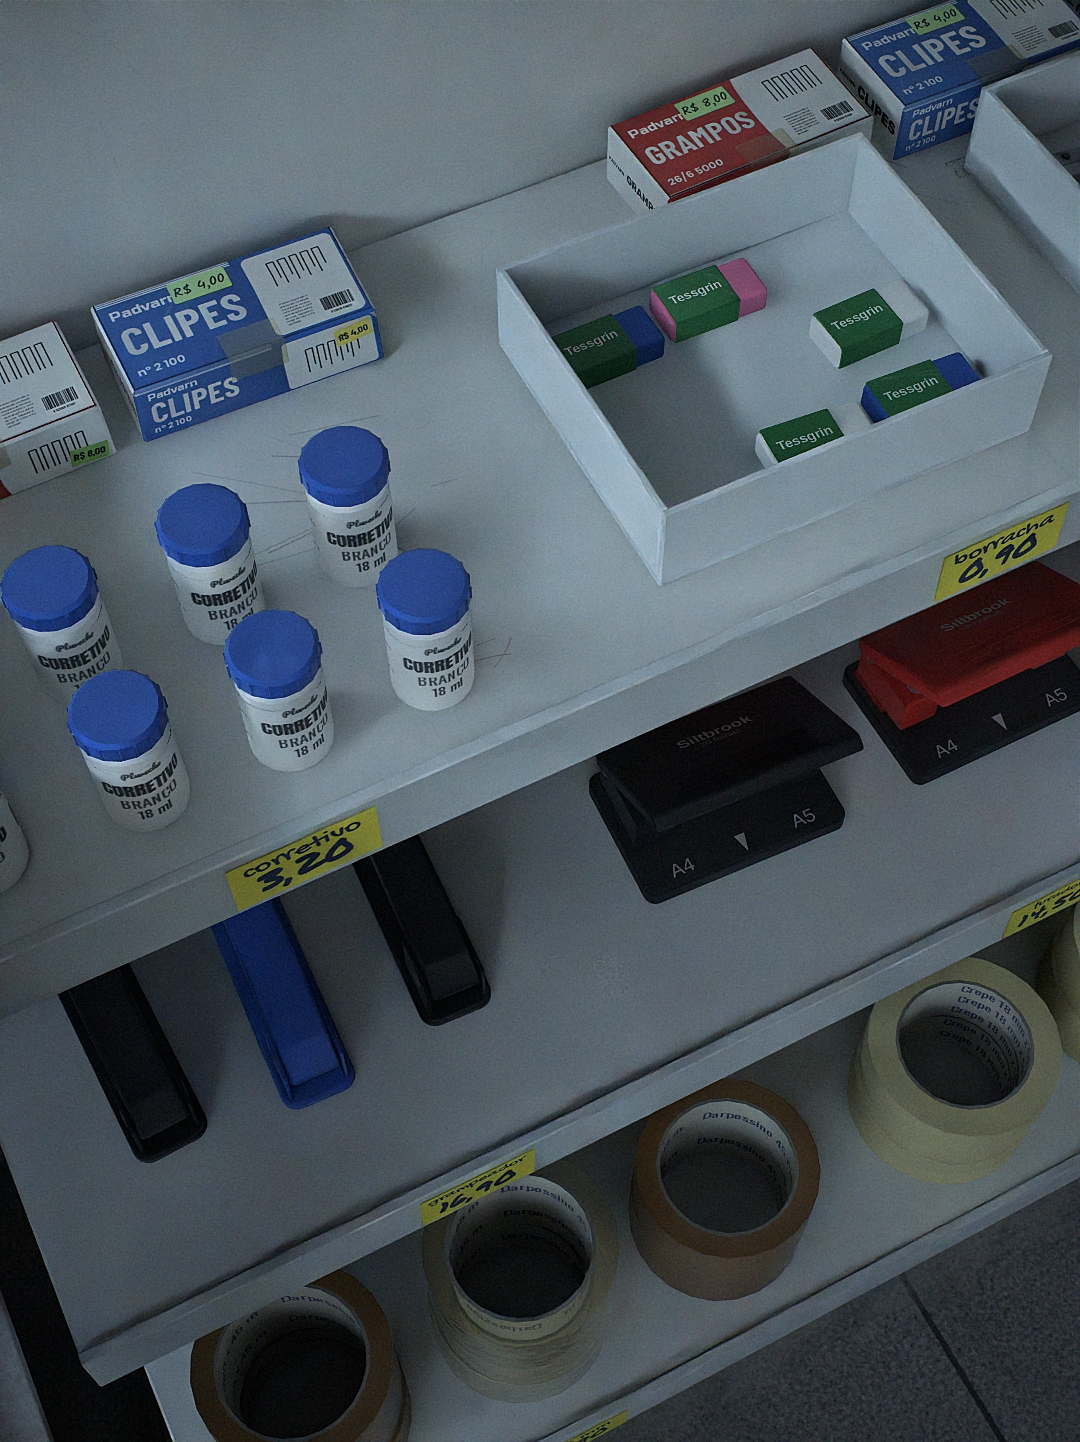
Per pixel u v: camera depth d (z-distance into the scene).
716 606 0.737
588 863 0.960
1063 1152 1.179
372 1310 0.999
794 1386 1.243
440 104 0.798
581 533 0.756
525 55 0.799
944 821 0.971
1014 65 0.852
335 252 0.795
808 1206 1.071
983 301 0.768
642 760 0.923
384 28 0.755
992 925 0.949
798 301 0.814
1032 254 0.832
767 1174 1.162
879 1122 1.147
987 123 0.829
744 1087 1.108
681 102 0.841
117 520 0.761
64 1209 0.871
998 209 0.847
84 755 0.650
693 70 0.852
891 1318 1.265
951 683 0.918
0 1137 0.889
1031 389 0.755
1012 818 0.972
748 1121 1.122
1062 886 0.953
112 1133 0.889
